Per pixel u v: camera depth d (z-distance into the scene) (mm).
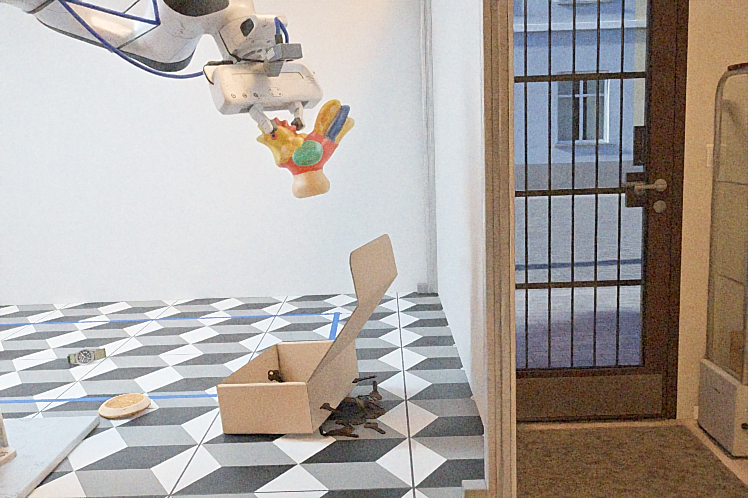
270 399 1156
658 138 3062
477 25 1095
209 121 2133
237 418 1178
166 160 2152
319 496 975
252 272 2204
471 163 1229
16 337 1847
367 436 1163
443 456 1082
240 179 2160
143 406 1290
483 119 850
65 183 2165
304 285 2209
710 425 3049
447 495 965
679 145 3064
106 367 1572
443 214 1866
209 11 1167
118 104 2127
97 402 1361
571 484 2679
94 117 2134
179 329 1867
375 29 2089
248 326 1872
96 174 2160
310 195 1200
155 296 2218
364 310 1204
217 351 1661
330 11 2082
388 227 2179
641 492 2604
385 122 2130
